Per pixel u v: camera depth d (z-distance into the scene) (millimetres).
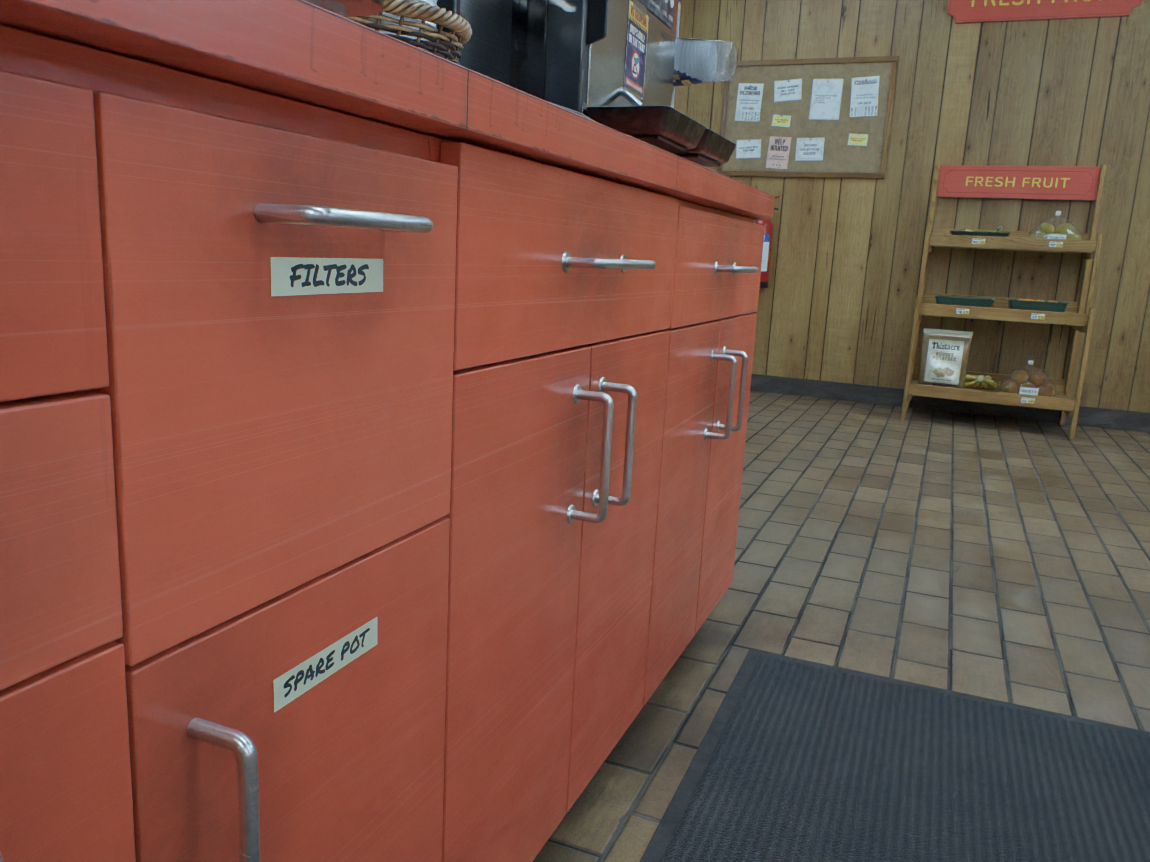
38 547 377
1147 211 4385
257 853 472
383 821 667
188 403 443
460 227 663
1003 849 1186
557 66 1119
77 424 387
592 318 931
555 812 1015
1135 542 2622
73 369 382
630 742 1408
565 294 858
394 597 642
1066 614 2035
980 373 4768
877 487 3119
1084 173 4424
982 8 4497
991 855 1172
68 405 382
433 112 573
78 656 410
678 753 1384
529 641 883
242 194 459
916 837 1202
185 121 420
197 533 459
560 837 1171
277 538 517
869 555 2380
